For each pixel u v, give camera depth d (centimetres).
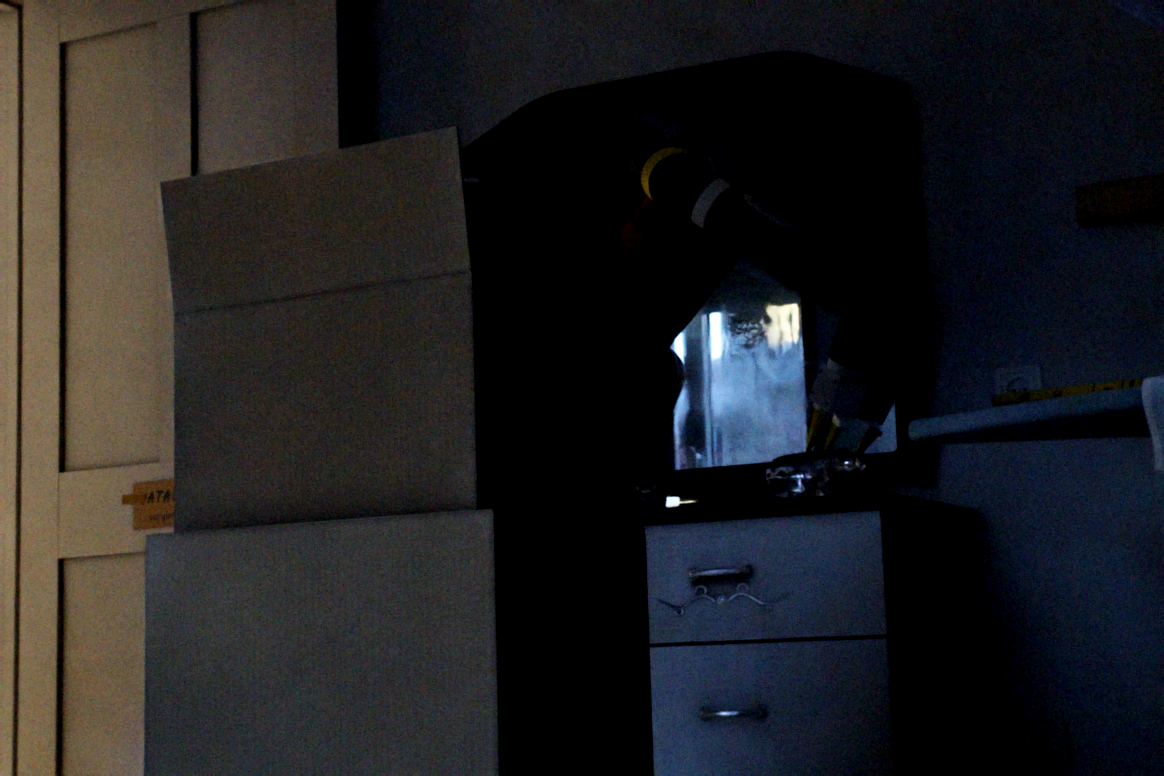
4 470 446.7
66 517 430.7
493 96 409.2
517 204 207.3
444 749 192.8
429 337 202.0
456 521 195.1
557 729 201.0
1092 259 349.1
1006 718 347.2
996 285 356.3
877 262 347.1
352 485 204.7
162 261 425.1
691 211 343.7
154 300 426.9
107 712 421.1
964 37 364.2
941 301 360.7
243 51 422.0
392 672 196.4
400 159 204.1
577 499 213.7
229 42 424.1
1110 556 342.1
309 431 208.2
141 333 427.7
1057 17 356.7
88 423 432.3
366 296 206.4
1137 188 342.6
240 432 212.6
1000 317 355.4
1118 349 345.3
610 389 222.1
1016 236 355.7
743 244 339.9
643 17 395.1
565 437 212.8
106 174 437.4
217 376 215.0
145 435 424.1
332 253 208.5
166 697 207.6
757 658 319.4
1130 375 343.9
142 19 435.0
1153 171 346.0
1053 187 353.6
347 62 410.7
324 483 206.4
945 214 362.1
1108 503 343.2
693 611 325.3
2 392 449.5
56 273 439.6
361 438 204.8
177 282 218.5
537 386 209.0
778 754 316.0
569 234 216.1
